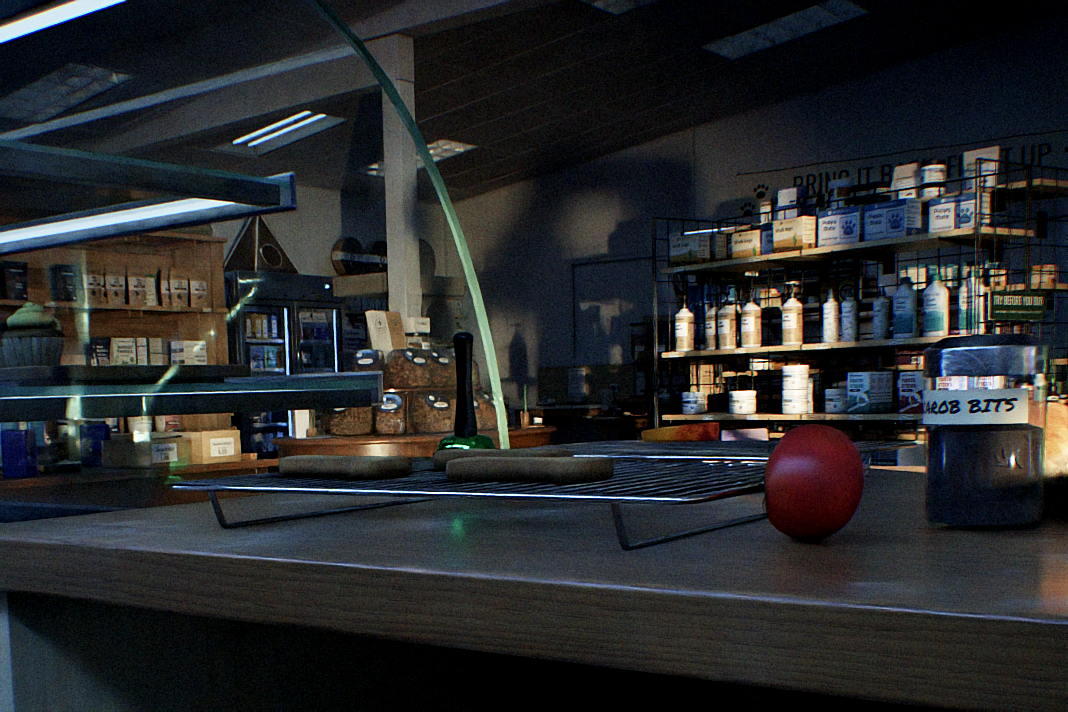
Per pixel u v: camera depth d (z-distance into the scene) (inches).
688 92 462.83
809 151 483.13
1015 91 436.86
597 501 25.14
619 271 538.35
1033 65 432.62
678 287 372.34
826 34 418.23
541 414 545.74
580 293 551.16
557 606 22.25
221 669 40.05
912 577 20.94
